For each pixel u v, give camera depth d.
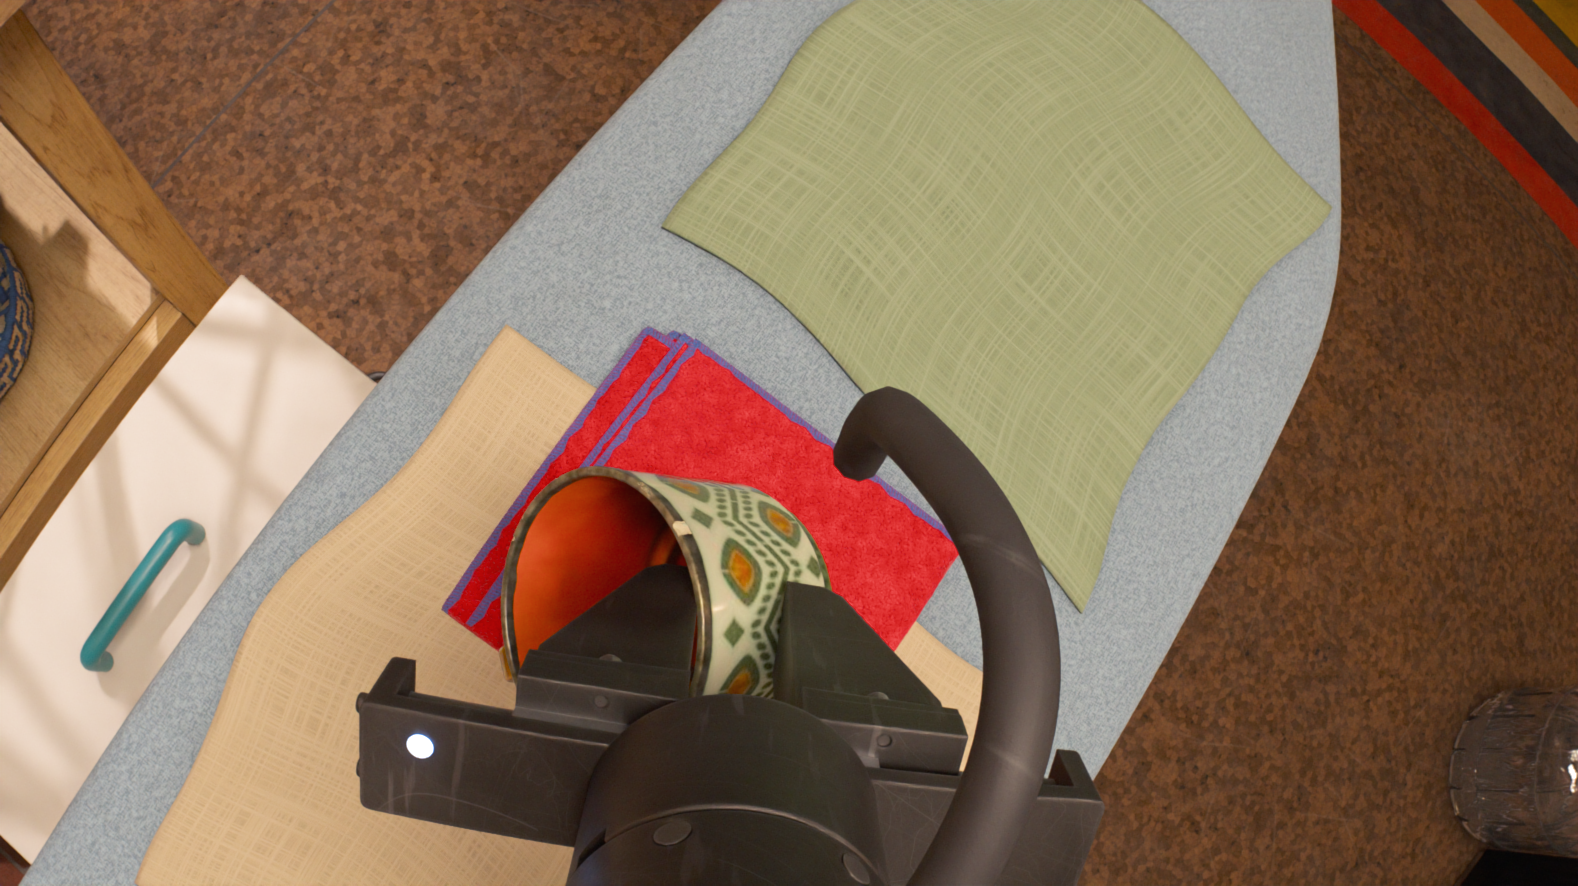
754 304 0.501
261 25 1.393
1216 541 0.522
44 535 0.686
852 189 0.522
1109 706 0.492
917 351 0.509
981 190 0.534
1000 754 0.095
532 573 0.326
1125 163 0.555
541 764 0.201
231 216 1.329
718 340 0.494
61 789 0.650
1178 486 0.523
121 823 0.397
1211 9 0.599
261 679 0.422
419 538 0.450
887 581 0.476
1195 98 0.576
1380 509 1.568
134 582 0.656
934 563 0.482
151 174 1.318
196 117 1.347
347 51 1.409
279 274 1.327
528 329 0.479
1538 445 1.675
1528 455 1.665
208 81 1.361
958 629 0.487
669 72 0.520
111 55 1.340
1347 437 1.582
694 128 0.515
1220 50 0.593
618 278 0.492
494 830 0.206
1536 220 1.800
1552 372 1.722
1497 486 1.633
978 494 0.110
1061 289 0.531
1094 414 0.516
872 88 0.536
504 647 0.326
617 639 0.245
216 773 0.411
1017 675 0.096
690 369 0.480
